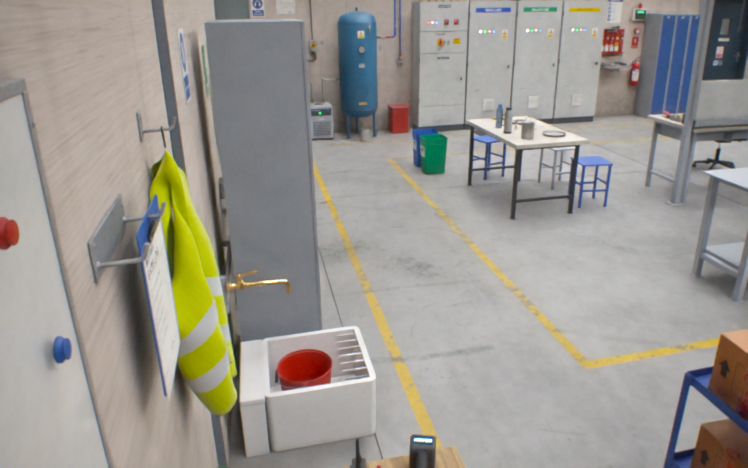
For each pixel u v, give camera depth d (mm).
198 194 2346
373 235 5207
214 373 1440
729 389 1692
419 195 6290
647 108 10256
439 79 9118
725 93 5584
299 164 2843
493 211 5775
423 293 4149
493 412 2943
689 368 3267
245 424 2601
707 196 4162
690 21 9785
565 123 9927
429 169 7035
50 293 636
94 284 841
